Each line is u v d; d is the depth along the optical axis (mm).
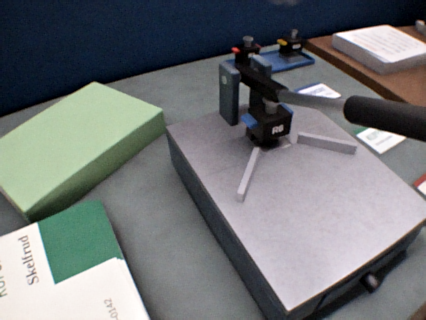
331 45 934
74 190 476
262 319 350
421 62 857
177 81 765
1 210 471
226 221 359
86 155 491
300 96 349
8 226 448
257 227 348
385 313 341
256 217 358
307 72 796
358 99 271
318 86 731
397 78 788
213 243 431
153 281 389
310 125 484
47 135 533
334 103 302
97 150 499
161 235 442
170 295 375
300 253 321
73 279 335
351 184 391
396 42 881
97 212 409
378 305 351
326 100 312
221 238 402
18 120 667
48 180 451
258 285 329
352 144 425
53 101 719
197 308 363
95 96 625
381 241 326
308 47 970
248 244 332
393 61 769
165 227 452
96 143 513
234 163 424
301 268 308
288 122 429
